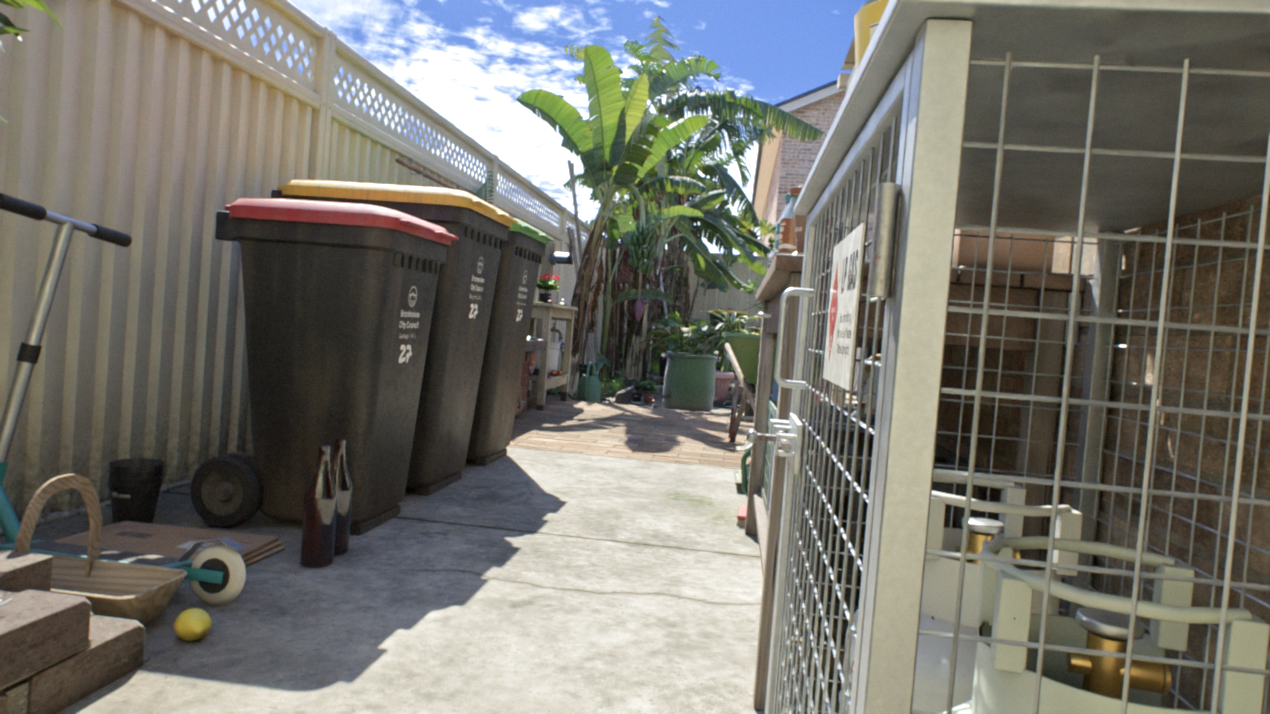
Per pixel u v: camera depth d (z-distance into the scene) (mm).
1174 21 463
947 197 485
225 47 2732
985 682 691
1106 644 678
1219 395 915
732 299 15080
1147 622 1061
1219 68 529
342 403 2217
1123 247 1202
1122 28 479
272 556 2039
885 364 523
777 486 1399
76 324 2237
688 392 7320
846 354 718
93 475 2353
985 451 1793
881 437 514
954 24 483
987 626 754
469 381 3060
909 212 489
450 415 2906
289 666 1437
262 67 2945
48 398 2157
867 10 696
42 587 1418
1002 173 885
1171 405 1055
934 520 979
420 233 2331
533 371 6058
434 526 2444
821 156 884
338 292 2191
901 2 469
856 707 528
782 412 1396
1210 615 589
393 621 1680
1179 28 472
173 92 2538
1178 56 515
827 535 1465
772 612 1404
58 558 1641
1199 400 993
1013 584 650
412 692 1376
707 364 7366
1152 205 995
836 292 829
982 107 654
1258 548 828
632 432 4968
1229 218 954
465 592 1889
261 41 2972
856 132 762
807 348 1158
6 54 1981
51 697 1205
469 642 1604
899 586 492
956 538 1141
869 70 587
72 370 2240
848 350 708
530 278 3704
